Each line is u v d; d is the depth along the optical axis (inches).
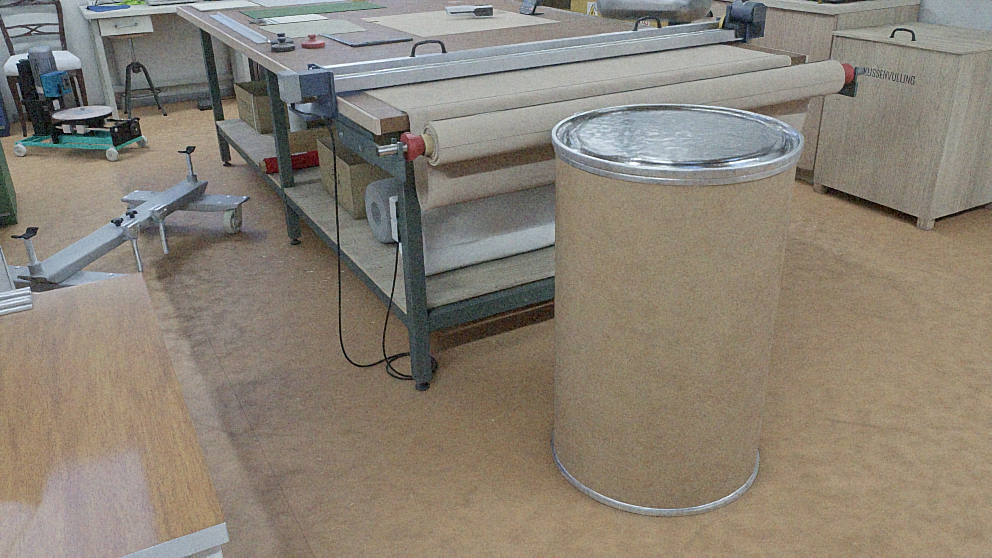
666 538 78.34
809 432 93.02
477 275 107.67
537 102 91.83
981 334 112.29
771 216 70.63
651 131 76.75
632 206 68.87
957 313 117.90
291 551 77.87
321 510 82.99
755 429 82.20
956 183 145.25
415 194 91.88
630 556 76.33
